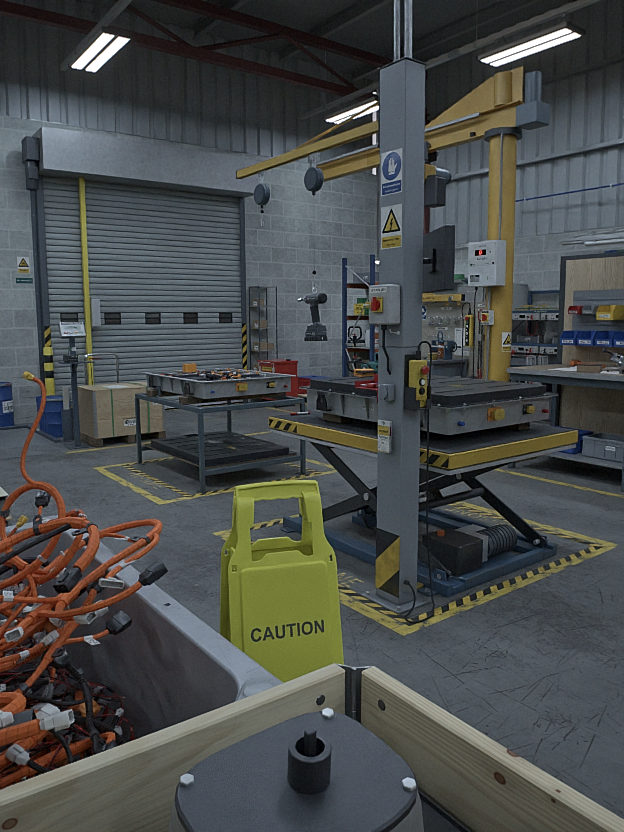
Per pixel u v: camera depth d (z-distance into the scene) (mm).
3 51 7984
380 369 2950
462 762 596
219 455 5284
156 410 7216
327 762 457
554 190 9047
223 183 9321
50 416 7429
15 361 8381
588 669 2439
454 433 3090
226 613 1566
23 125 8097
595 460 5262
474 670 2451
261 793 455
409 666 2487
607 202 8405
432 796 633
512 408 3341
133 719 1206
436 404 3103
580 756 1942
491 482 5297
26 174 7950
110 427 6922
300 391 10392
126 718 1142
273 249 10536
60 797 535
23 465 1252
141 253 9162
